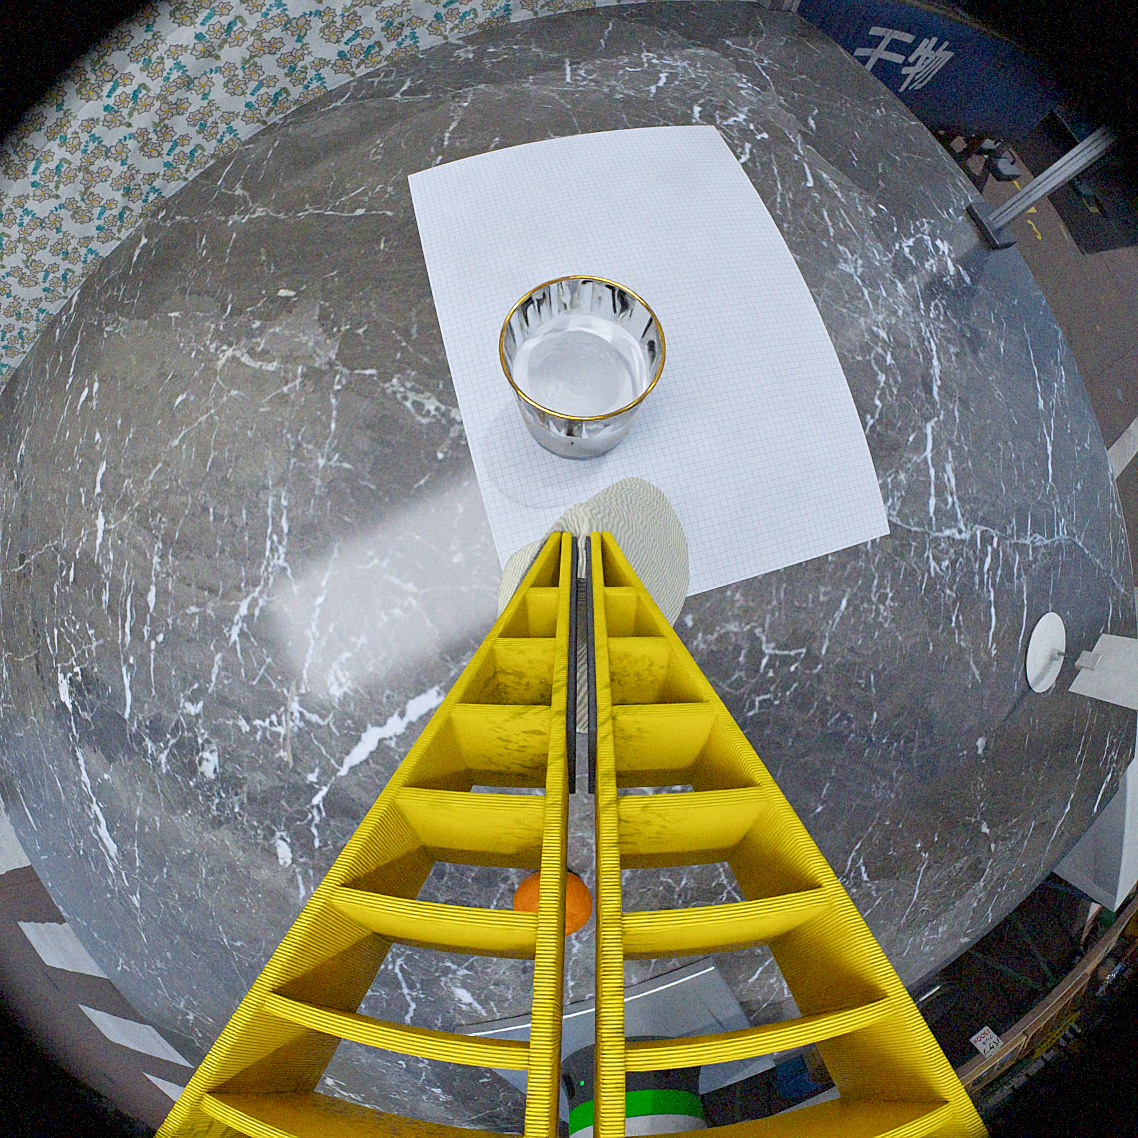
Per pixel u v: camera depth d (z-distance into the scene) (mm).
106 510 317
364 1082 343
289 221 305
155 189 278
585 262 305
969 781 317
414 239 305
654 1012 312
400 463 312
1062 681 312
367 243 306
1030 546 307
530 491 312
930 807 318
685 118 296
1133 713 311
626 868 56
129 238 305
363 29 233
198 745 324
